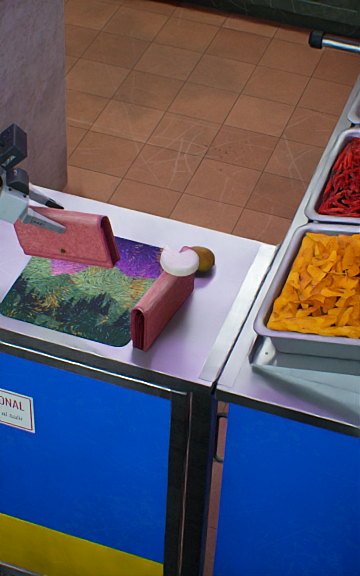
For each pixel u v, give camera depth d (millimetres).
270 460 2381
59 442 2537
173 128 4360
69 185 4106
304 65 4690
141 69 4624
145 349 2295
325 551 2496
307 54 4747
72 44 4732
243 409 2319
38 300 2387
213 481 3235
